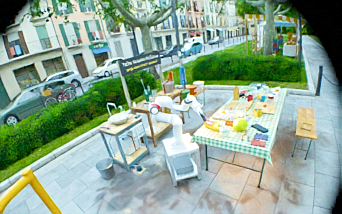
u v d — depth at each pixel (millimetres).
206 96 5191
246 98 2613
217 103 4528
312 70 5994
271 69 4849
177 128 1930
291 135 2692
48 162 3445
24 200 2508
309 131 1977
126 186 2426
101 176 2734
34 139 3717
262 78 5211
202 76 6467
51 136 4142
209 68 6037
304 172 1971
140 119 2658
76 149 3732
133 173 2652
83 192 2473
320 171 1904
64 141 3977
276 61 4649
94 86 5188
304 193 1719
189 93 3861
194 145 2047
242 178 2142
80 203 2285
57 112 4114
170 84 3204
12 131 3375
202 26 36103
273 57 4926
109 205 2171
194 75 6812
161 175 2491
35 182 1309
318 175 1864
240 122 1761
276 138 2711
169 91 3279
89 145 3786
